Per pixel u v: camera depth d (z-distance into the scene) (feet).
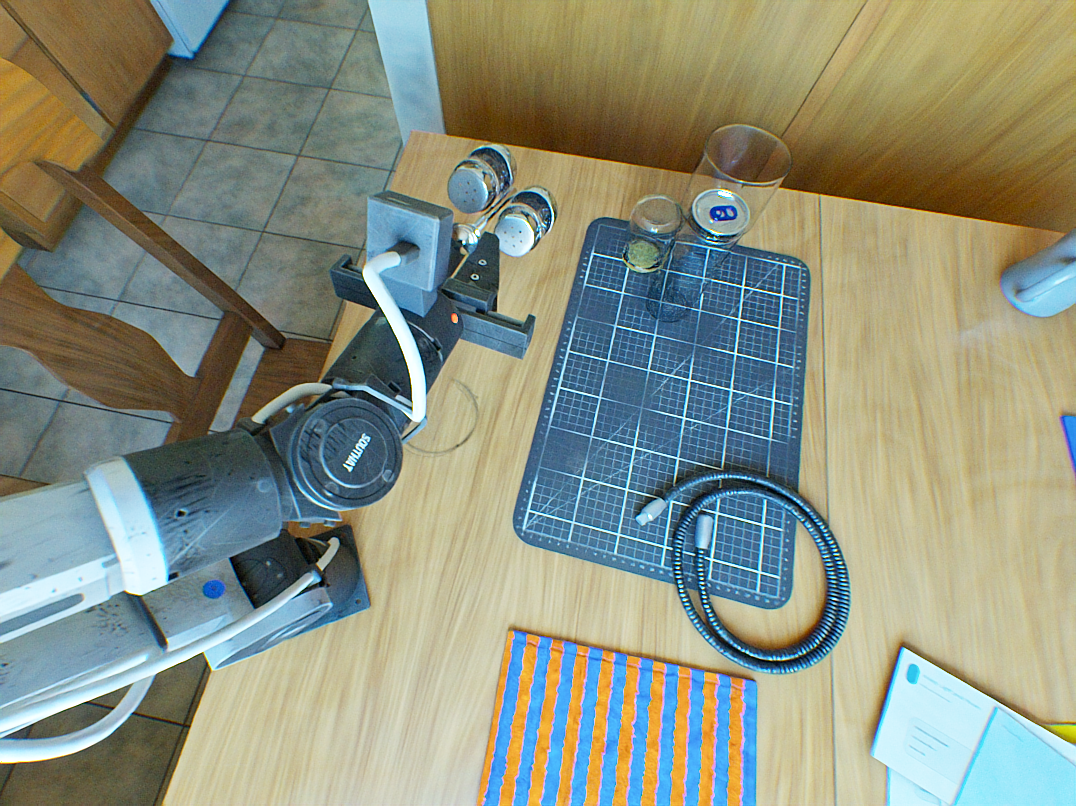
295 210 5.138
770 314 1.908
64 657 0.763
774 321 1.897
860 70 2.901
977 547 1.617
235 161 5.363
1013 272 1.928
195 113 5.606
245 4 6.280
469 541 1.606
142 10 5.118
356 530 1.615
